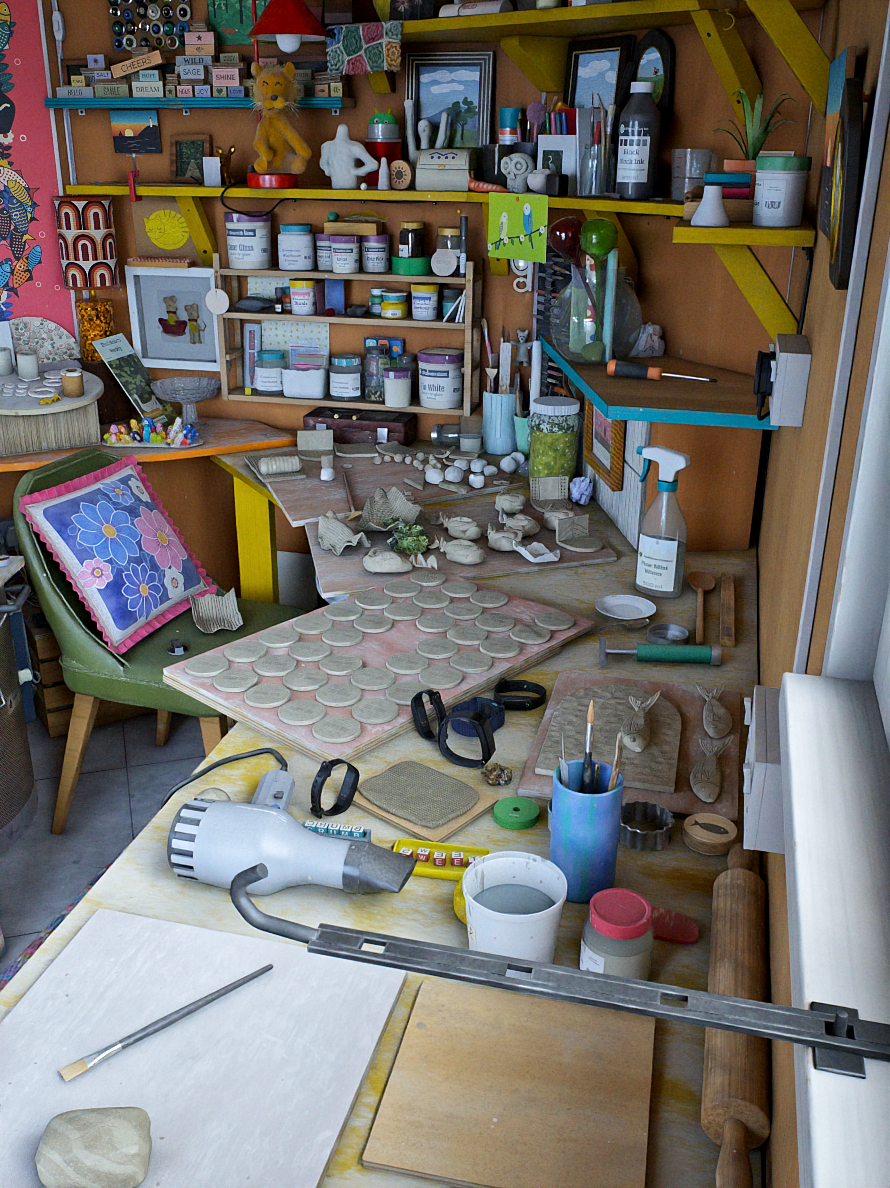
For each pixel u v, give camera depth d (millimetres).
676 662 1647
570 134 2280
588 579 1957
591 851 1094
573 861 1102
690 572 1993
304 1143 836
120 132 2762
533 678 1594
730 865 1133
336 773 1350
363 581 1916
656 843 1206
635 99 2030
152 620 2414
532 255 2269
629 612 1811
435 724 1466
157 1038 933
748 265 1525
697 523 2071
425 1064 913
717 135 2065
